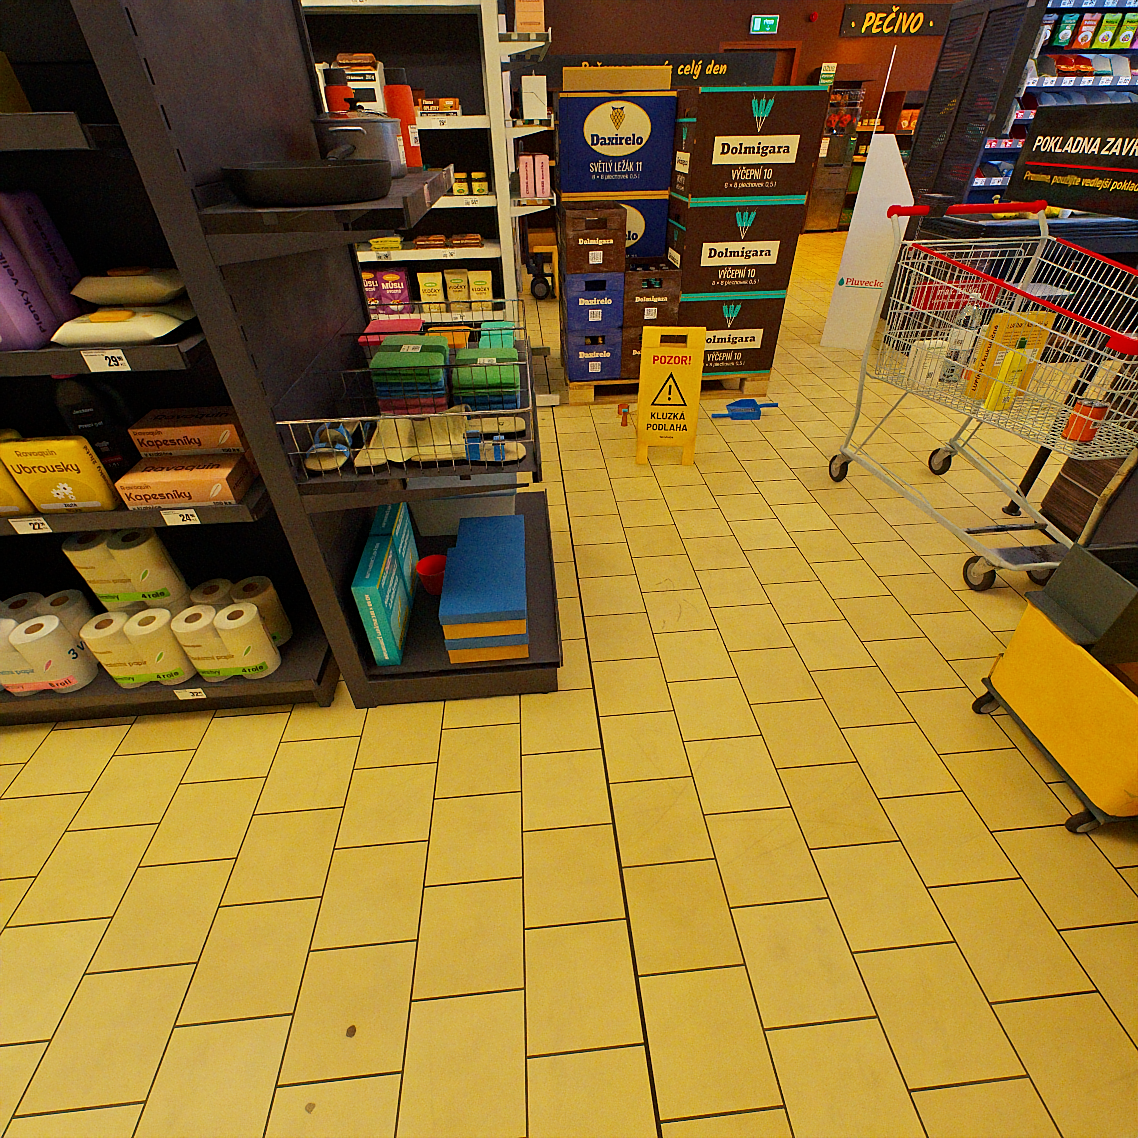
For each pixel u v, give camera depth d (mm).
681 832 1335
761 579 2066
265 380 1104
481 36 2632
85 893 1246
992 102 3639
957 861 1274
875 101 7845
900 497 2499
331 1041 1039
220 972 1126
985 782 1425
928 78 7755
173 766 1492
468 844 1320
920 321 3828
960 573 2078
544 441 2989
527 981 1107
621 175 3003
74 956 1151
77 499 1221
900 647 1792
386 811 1386
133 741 1555
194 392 1452
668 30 7224
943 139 3968
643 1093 977
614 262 2893
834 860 1280
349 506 1219
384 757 1505
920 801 1387
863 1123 944
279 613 1598
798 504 2465
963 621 1880
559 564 2153
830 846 1305
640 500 2509
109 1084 996
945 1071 994
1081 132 1986
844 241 7725
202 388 1447
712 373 3306
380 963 1134
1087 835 1316
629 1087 984
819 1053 1016
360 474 1202
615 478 2667
